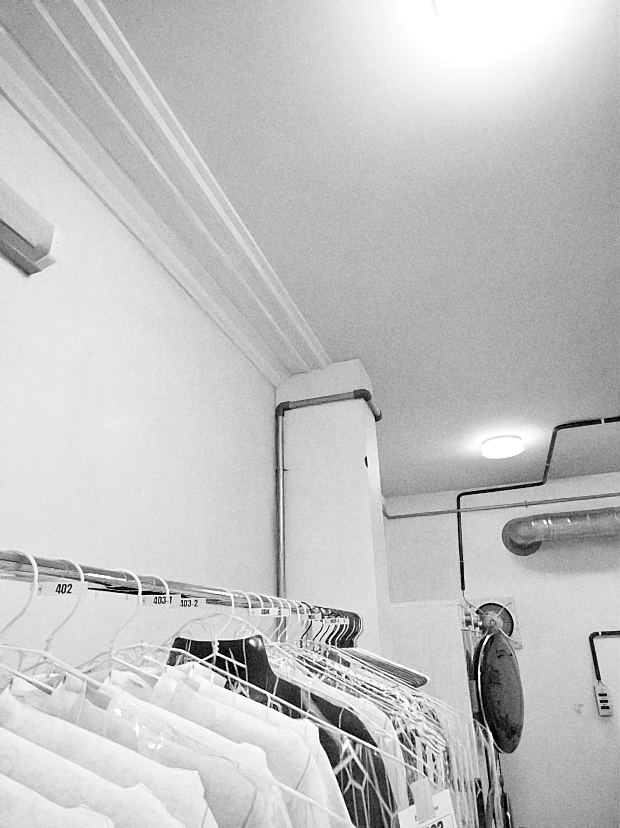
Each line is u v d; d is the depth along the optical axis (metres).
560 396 3.049
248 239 1.785
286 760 0.573
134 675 0.615
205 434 1.897
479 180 1.594
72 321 1.327
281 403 2.571
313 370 2.624
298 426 2.541
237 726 0.585
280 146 1.465
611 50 1.242
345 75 1.284
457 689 2.312
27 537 1.100
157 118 1.351
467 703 2.282
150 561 1.484
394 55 1.243
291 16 1.157
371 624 2.129
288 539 2.361
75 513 1.240
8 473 1.079
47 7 1.103
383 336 2.395
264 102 1.343
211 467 1.903
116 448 1.417
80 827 0.299
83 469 1.287
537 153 1.509
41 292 1.240
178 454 1.707
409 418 3.279
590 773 3.849
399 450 3.817
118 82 1.262
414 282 2.042
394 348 2.495
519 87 1.324
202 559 1.750
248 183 1.579
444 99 1.349
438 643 2.396
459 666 2.341
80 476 1.274
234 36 1.192
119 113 1.328
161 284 1.762
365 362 2.610
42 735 0.399
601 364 2.704
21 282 1.186
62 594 0.496
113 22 1.152
